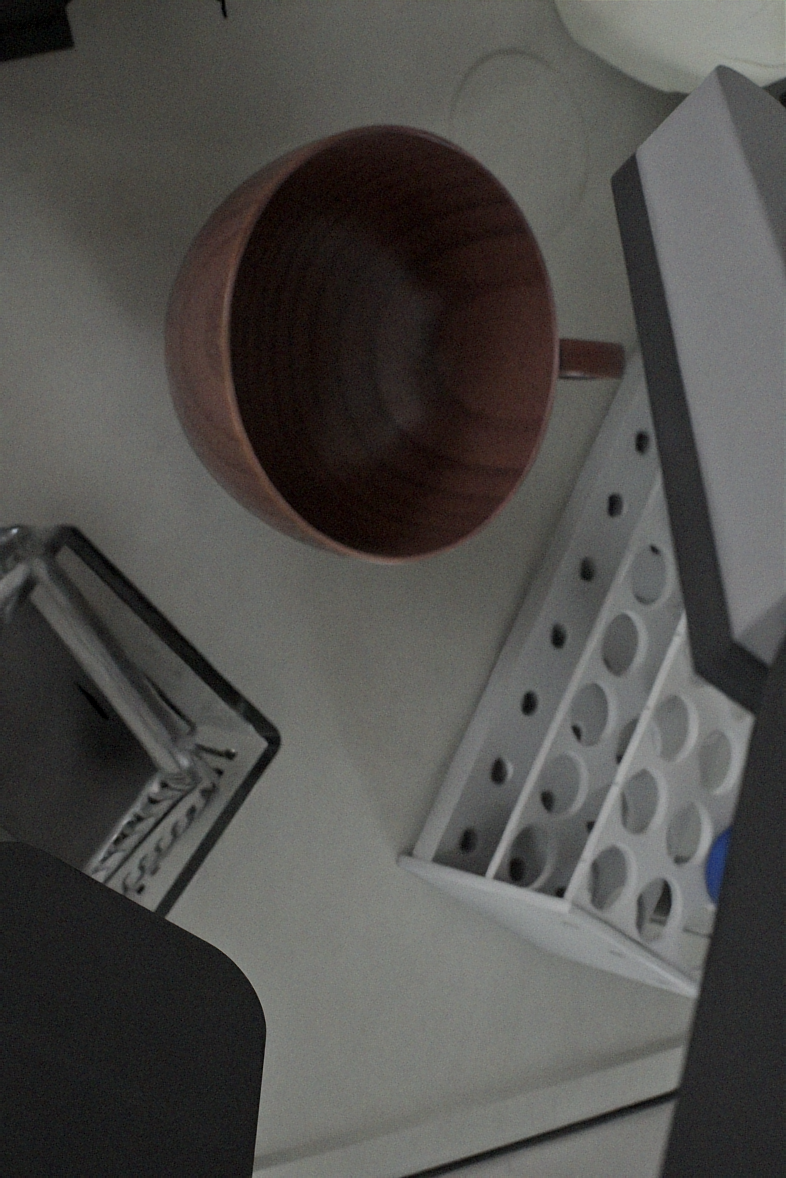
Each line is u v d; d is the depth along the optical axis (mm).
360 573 542
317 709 535
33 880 106
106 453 483
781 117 77
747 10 514
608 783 556
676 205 69
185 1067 104
